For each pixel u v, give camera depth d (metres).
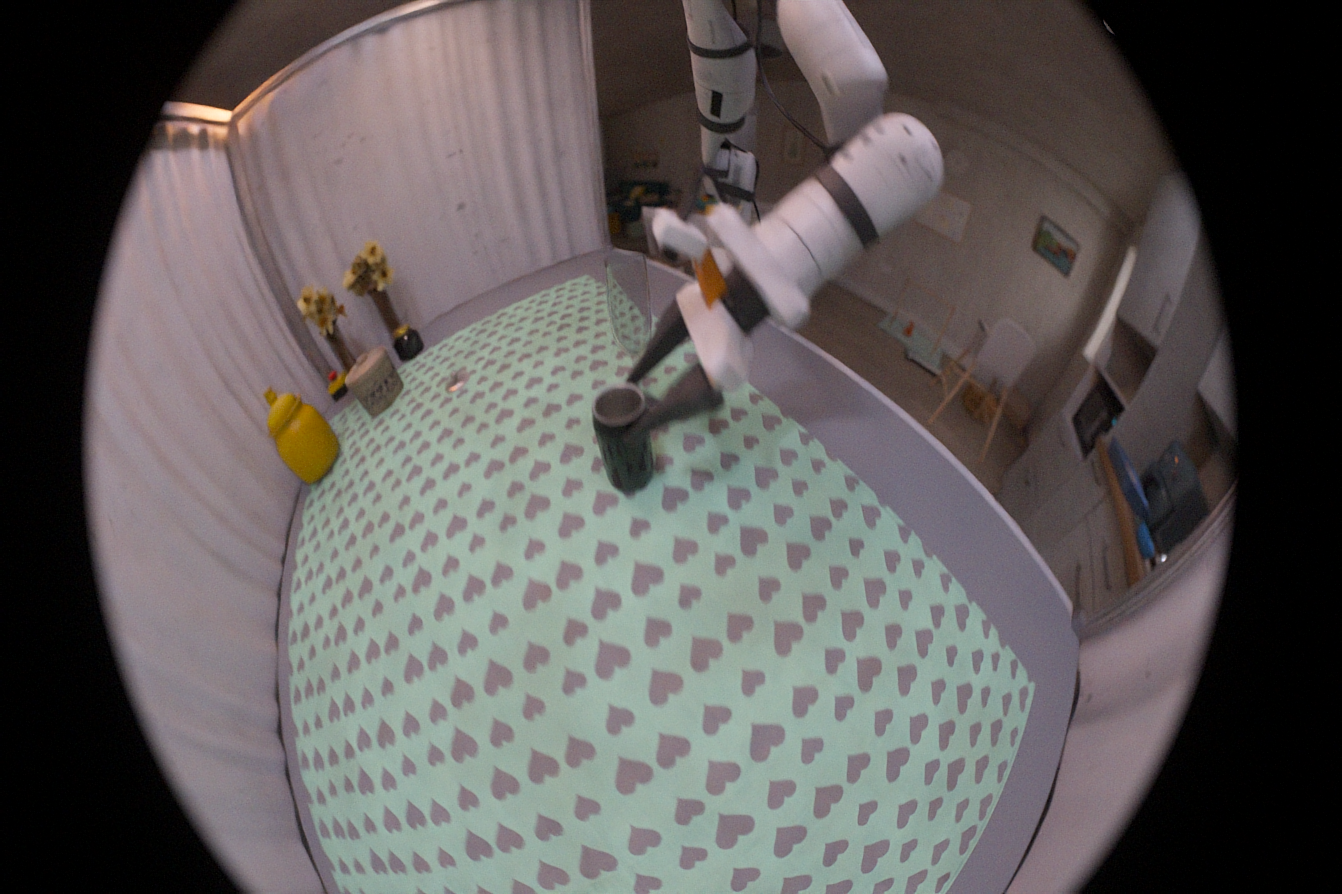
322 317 0.387
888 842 0.080
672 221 0.159
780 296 0.153
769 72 1.764
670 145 3.907
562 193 0.866
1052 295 0.809
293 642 0.164
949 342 2.071
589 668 0.239
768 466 0.382
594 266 0.944
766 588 0.283
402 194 0.510
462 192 0.643
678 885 0.098
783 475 0.372
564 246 1.004
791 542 0.313
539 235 0.916
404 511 0.345
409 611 0.253
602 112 3.915
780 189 2.963
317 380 0.534
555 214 0.904
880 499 0.335
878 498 0.337
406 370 0.615
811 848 0.105
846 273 2.859
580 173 0.849
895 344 2.147
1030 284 0.998
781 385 0.490
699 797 0.158
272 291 0.292
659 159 4.295
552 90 0.584
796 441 0.407
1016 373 0.878
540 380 0.522
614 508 0.352
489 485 0.376
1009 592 0.202
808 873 0.086
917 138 0.088
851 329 2.261
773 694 0.214
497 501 0.360
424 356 0.649
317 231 0.352
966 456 1.305
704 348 0.210
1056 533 0.383
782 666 0.230
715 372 0.205
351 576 0.265
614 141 4.897
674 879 0.102
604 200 0.943
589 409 0.464
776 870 0.097
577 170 0.837
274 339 0.320
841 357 1.958
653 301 0.714
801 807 0.137
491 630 0.255
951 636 0.202
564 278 0.887
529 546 0.321
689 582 0.293
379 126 0.321
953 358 2.088
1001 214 0.979
